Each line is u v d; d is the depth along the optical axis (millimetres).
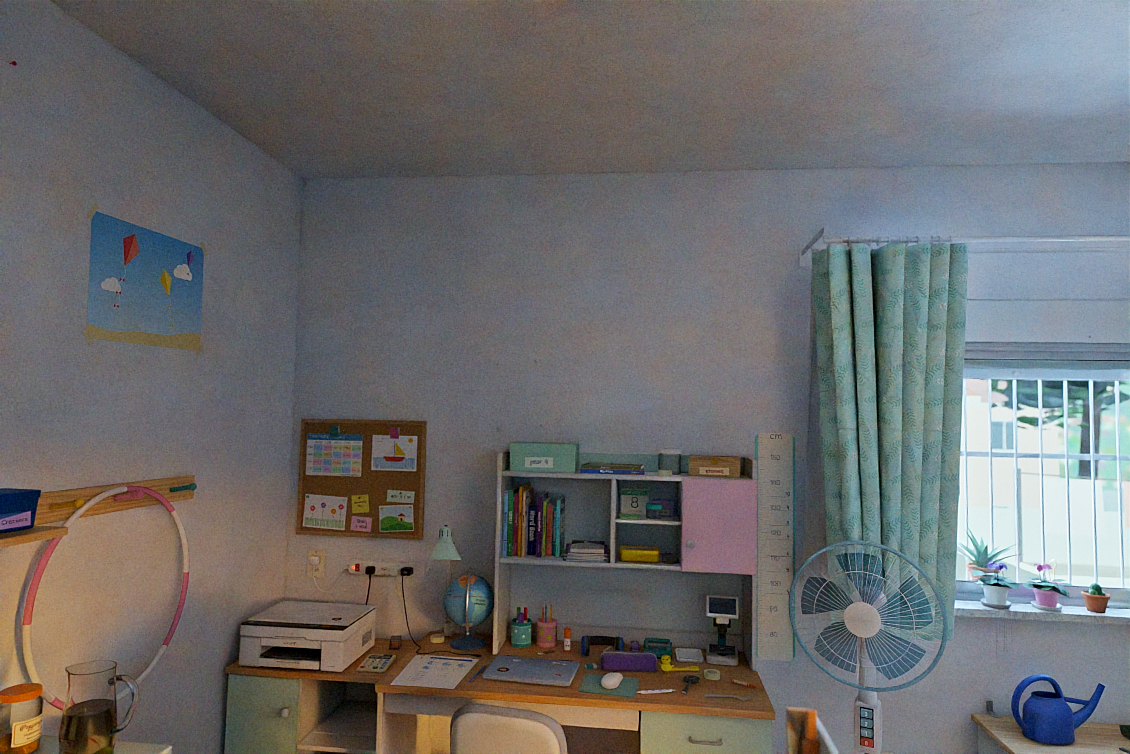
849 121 2447
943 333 2406
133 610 2155
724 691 2355
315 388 3095
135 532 2158
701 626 2812
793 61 2050
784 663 2790
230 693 2593
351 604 2872
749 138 2610
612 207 2992
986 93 2224
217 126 2537
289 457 3077
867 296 2447
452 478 2997
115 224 2059
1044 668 2680
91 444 1983
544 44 1985
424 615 2972
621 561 2682
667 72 2129
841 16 1820
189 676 2424
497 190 3057
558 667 2485
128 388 2120
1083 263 2758
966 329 2810
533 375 2985
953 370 2400
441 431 3016
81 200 1937
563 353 2976
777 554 2816
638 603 2846
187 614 2408
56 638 1876
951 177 2838
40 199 1807
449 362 3032
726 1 1765
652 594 2842
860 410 2423
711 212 2942
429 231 3081
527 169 2984
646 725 2258
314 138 2700
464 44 1995
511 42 1978
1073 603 2717
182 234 2354
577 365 2966
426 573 2983
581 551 2680
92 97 1971
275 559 2974
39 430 1813
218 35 1978
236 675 2595
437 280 3062
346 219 3130
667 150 2742
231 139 2622
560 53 2032
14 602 1750
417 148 2777
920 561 2380
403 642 2915
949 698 2712
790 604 2191
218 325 2557
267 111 2468
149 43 2030
